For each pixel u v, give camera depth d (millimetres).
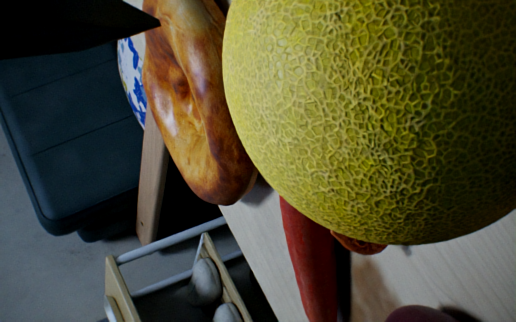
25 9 109
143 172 1650
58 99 1865
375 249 453
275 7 237
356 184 238
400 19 216
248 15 249
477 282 401
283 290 674
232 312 1600
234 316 1595
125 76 1710
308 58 227
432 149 224
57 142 1803
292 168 250
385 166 230
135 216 1866
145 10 656
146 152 1569
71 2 124
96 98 1873
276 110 241
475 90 217
